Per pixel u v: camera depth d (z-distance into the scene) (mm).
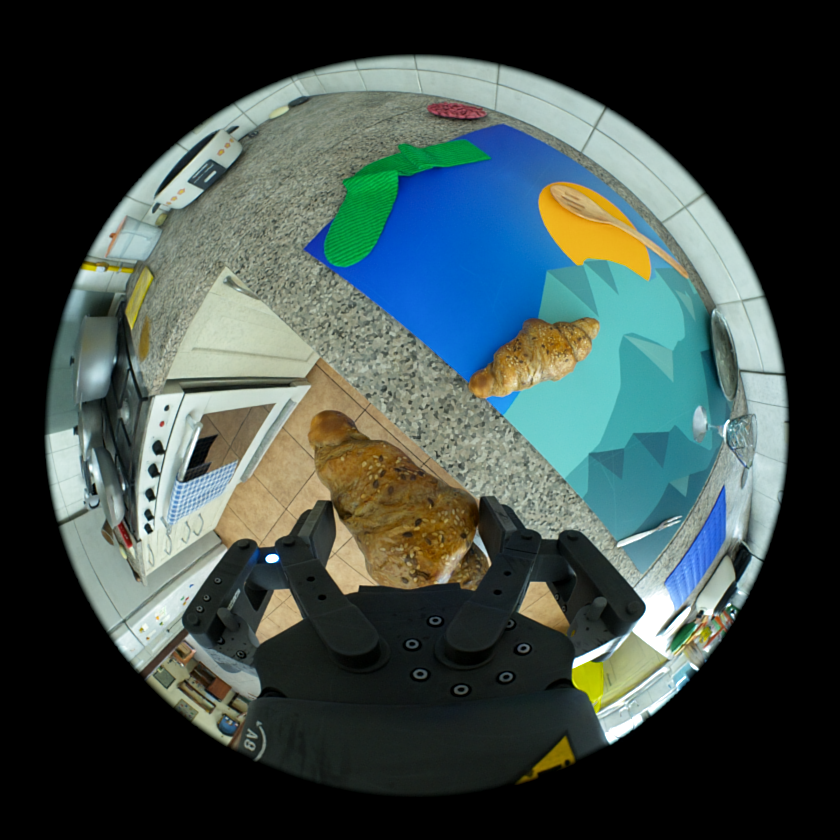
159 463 508
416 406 312
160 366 352
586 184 233
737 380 206
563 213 254
